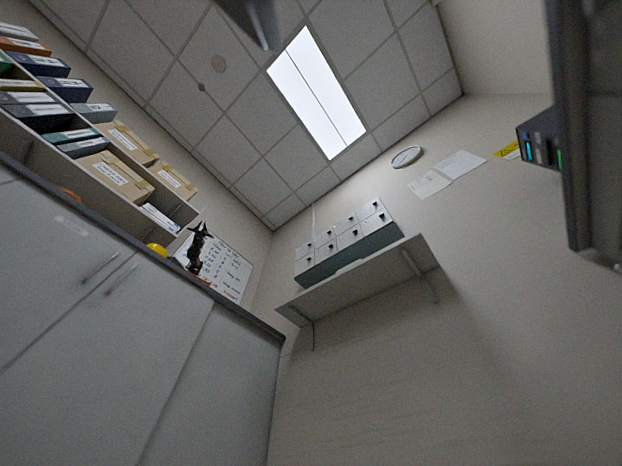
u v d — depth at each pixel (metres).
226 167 2.571
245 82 2.076
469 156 1.429
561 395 0.562
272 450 0.964
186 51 1.950
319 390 1.010
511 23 1.301
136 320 0.814
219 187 2.618
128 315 0.802
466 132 1.640
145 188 1.450
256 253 2.527
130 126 1.975
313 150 2.436
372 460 0.719
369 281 1.102
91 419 0.609
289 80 2.059
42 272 0.681
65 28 1.874
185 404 0.817
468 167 1.365
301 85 2.081
